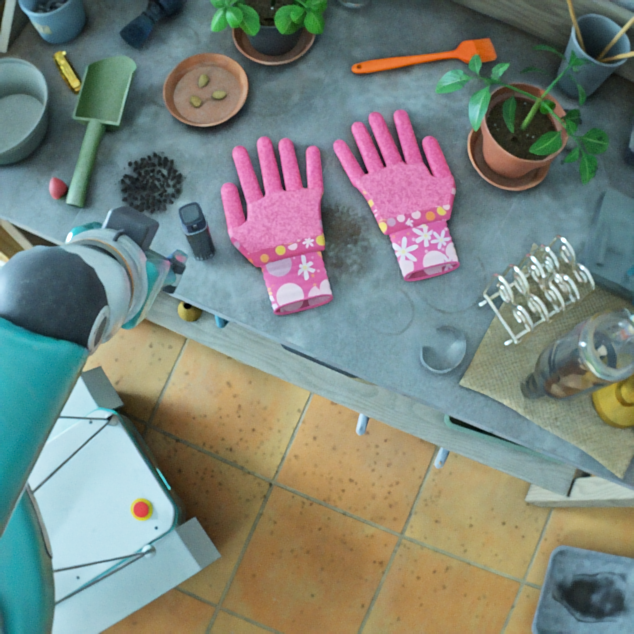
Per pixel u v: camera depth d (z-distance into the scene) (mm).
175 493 1551
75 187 899
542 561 1655
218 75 973
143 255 500
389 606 1617
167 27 996
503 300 845
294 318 896
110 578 1458
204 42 991
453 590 1632
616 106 996
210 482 1674
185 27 997
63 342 371
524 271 922
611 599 1629
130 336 1752
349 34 1003
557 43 1011
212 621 1592
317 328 894
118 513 1434
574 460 866
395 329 898
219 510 1658
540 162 854
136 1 1007
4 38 967
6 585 708
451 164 957
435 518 1674
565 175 962
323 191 930
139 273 491
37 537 753
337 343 891
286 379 1436
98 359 1735
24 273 372
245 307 897
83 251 454
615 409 866
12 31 967
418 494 1689
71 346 374
